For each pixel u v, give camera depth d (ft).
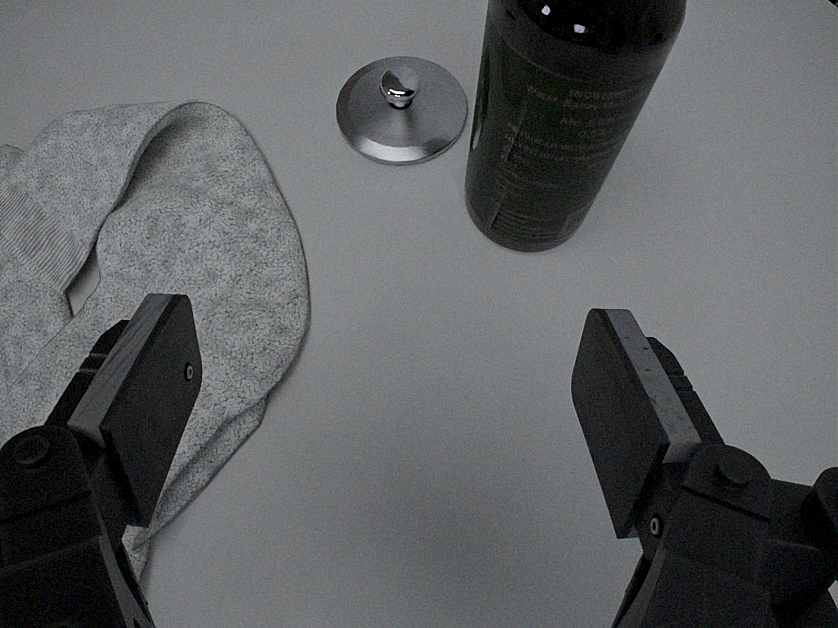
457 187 0.935
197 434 0.746
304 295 0.862
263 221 0.873
